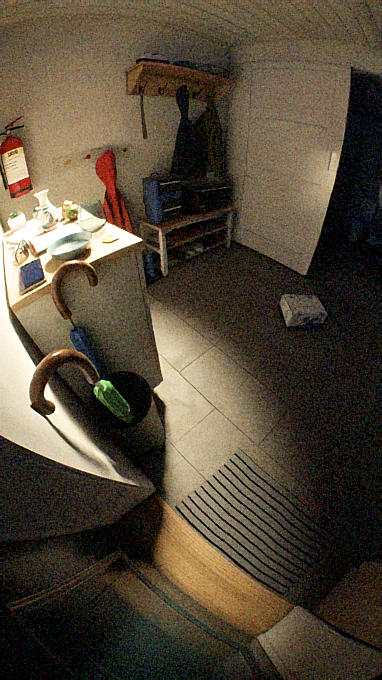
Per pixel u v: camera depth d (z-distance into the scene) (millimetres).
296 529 682
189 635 214
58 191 1111
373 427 975
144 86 835
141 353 829
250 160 1618
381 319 1597
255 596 466
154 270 1928
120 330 680
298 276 1955
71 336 511
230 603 451
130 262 556
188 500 814
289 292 1778
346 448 921
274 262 2106
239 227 2214
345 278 2004
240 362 1315
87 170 1148
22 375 293
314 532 654
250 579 539
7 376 226
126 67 682
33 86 458
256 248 2208
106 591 258
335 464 874
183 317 1562
